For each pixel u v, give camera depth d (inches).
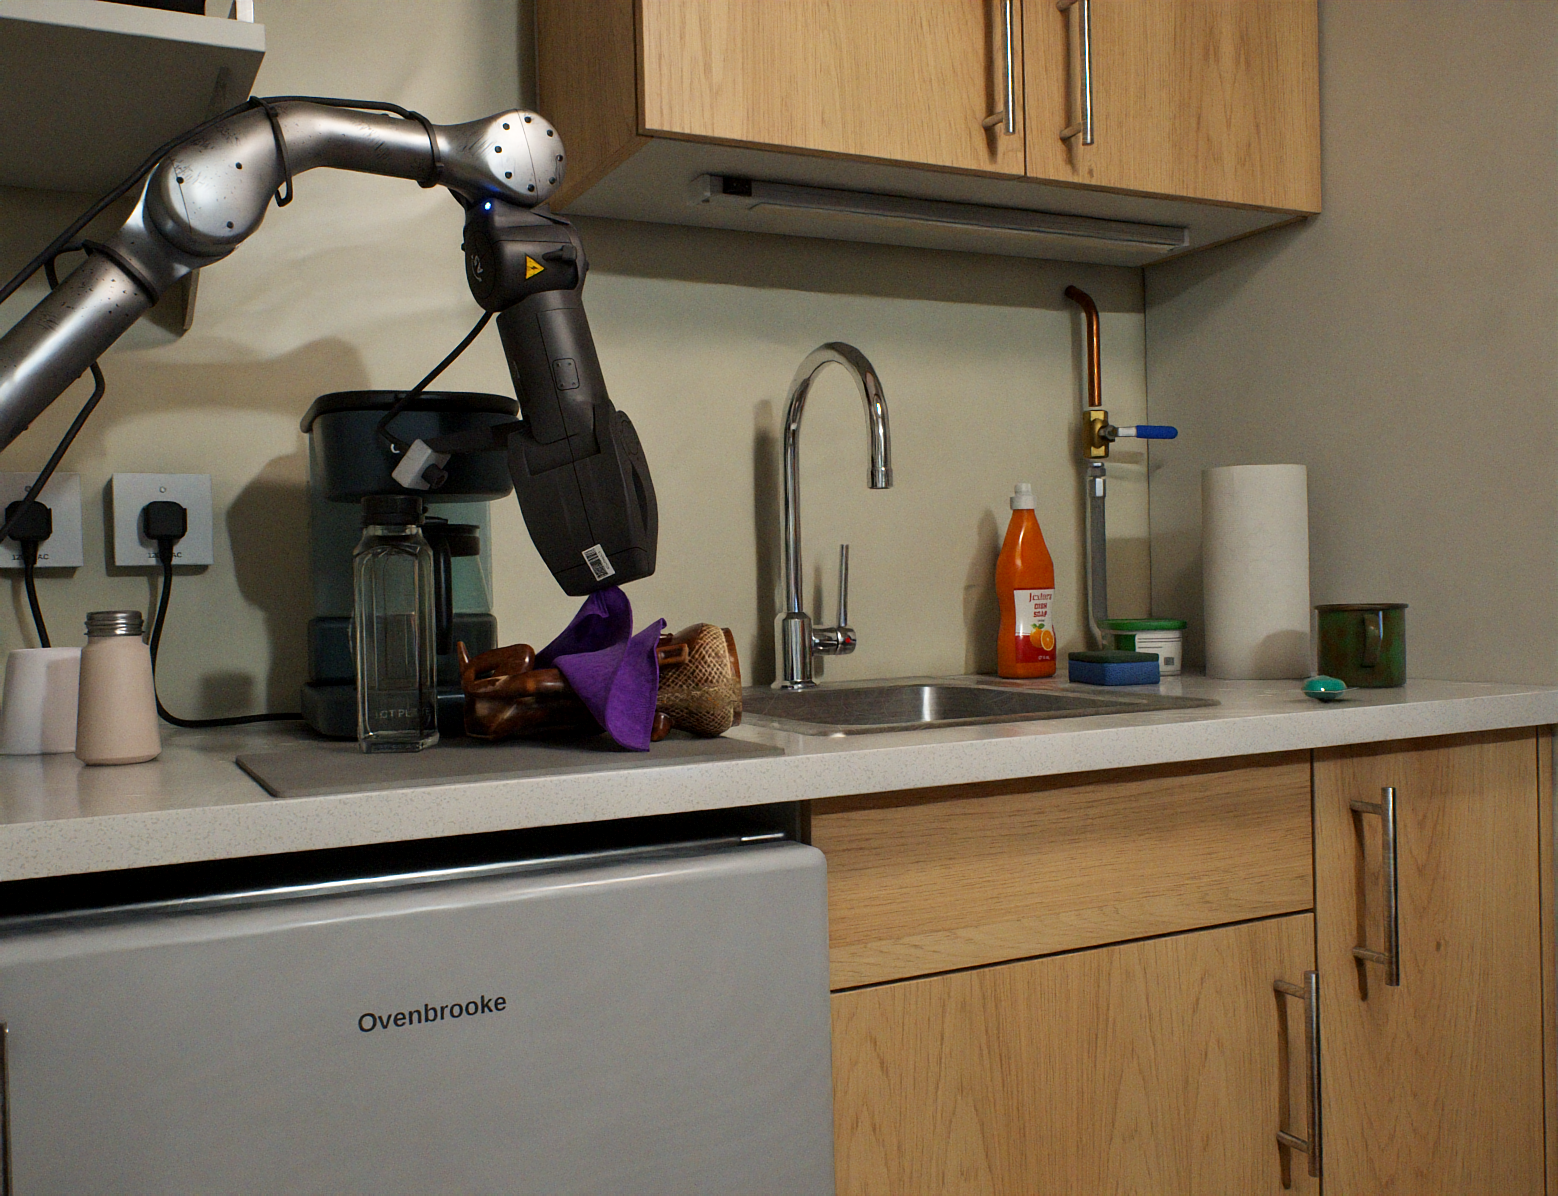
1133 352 73.51
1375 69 60.58
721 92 50.19
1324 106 63.04
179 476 52.25
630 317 61.37
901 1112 41.51
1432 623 58.88
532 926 35.01
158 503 50.89
